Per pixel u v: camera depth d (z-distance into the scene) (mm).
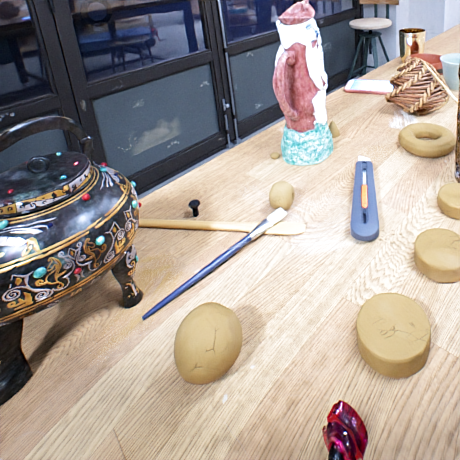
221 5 2085
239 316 393
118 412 327
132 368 353
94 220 352
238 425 308
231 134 2257
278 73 573
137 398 332
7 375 355
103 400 336
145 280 442
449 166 631
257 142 741
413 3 3198
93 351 371
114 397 336
